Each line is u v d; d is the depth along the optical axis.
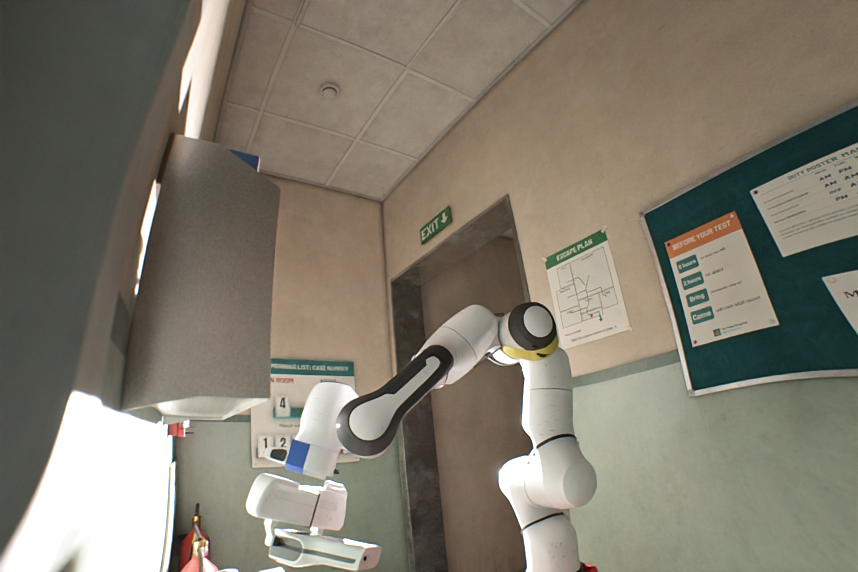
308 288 2.324
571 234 1.432
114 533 0.315
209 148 0.433
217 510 1.585
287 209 2.425
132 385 0.305
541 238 1.559
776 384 0.787
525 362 0.828
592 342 1.295
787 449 0.756
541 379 0.787
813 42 0.823
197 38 0.423
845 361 0.700
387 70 1.782
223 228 0.413
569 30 1.505
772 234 0.822
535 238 1.587
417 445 2.264
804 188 0.779
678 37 1.084
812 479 0.725
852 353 0.695
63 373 0.150
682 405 0.980
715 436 0.883
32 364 0.145
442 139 2.302
